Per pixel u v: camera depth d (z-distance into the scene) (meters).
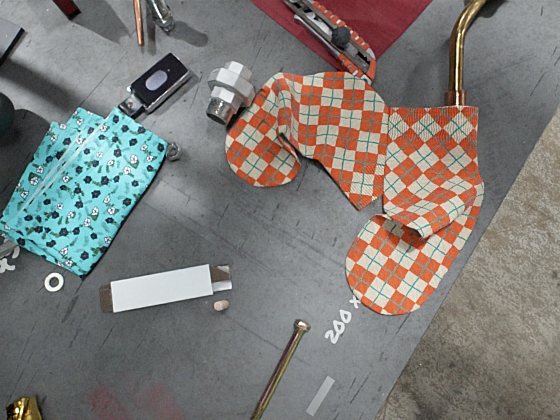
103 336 0.403
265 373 0.392
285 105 0.403
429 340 1.211
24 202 0.426
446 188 0.402
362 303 0.401
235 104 0.410
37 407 0.381
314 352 0.394
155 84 0.436
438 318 1.221
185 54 0.457
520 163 0.422
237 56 0.454
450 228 0.408
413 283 0.399
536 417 1.163
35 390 0.396
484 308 1.222
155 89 0.435
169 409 0.388
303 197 0.422
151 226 0.422
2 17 0.473
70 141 0.437
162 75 0.438
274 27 0.459
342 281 0.405
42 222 0.417
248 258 0.412
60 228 0.414
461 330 1.213
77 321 0.406
